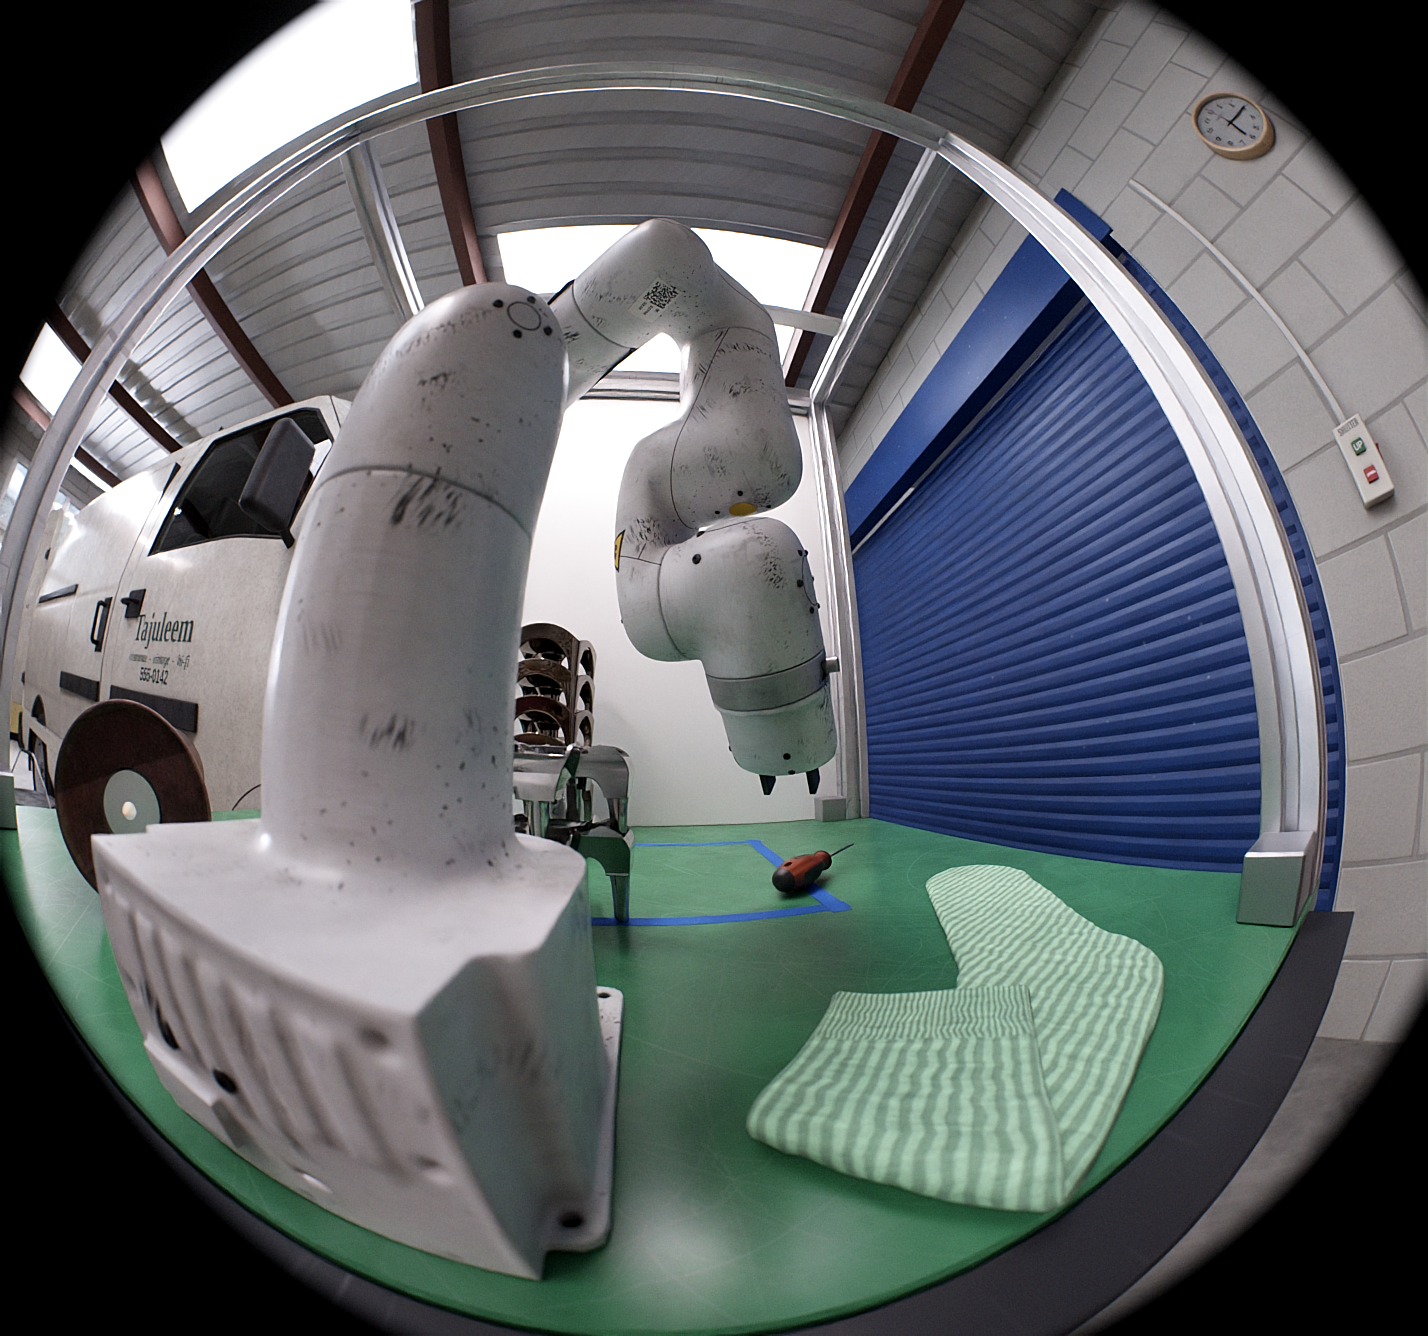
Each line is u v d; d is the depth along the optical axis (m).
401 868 0.069
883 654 2.918
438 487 0.090
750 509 0.279
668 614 0.249
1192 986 0.071
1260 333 0.343
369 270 1.259
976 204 1.219
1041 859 0.291
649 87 0.213
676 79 0.207
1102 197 0.599
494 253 1.479
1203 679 0.801
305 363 1.648
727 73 0.200
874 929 0.218
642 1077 0.095
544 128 0.855
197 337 0.831
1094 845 1.132
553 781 0.211
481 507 0.101
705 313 0.259
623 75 0.192
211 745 0.488
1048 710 1.463
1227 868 0.604
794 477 0.266
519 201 1.215
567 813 0.281
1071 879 0.228
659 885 0.325
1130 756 1.057
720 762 0.669
